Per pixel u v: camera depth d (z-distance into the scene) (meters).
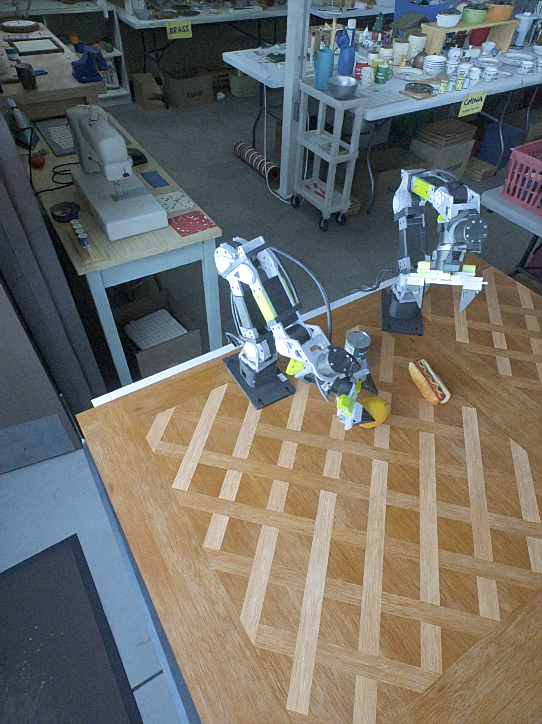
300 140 2.981
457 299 1.565
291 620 0.874
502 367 1.349
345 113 4.000
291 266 2.877
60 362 1.635
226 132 4.342
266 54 3.431
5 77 2.393
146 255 1.643
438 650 0.848
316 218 3.293
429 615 0.888
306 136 3.037
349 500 1.046
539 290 2.409
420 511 1.032
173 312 2.406
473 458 1.132
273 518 1.011
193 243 1.715
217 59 5.309
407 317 1.467
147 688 1.371
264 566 0.940
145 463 1.097
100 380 1.789
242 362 1.234
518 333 1.454
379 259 2.957
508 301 1.565
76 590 1.544
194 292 2.670
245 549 0.963
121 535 1.675
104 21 4.546
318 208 3.078
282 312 1.032
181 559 0.946
